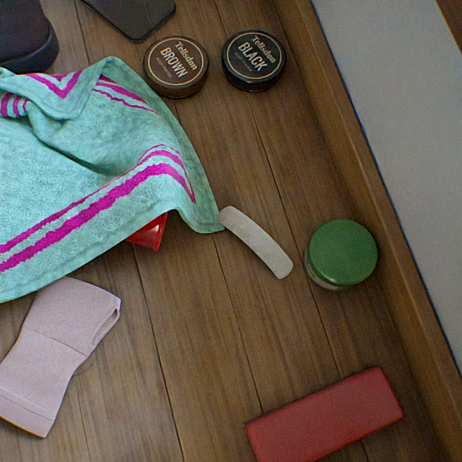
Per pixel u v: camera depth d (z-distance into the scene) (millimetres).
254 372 541
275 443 483
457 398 471
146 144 496
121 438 517
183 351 544
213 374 538
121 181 469
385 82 483
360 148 545
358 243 536
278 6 663
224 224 573
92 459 511
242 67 622
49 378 520
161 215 487
